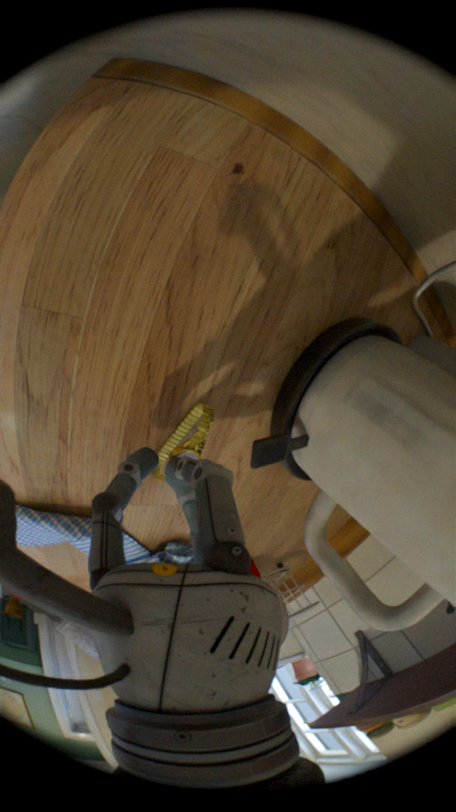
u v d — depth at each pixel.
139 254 0.109
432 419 0.106
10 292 0.085
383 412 0.128
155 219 0.102
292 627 0.509
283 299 0.156
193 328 0.143
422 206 0.111
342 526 0.473
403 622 0.095
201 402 0.163
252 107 0.073
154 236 0.107
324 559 0.179
